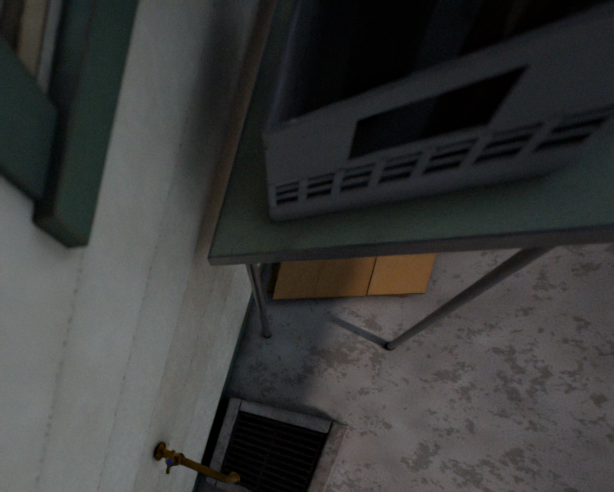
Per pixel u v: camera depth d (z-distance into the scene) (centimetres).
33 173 22.4
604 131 22.3
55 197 22.5
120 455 52.4
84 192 24.4
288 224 41.5
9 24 21.9
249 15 45.2
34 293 26.9
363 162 29.3
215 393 101.1
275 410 95.6
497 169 27.0
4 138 20.0
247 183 45.4
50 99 23.4
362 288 88.2
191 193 46.5
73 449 39.6
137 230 37.2
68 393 35.8
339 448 84.4
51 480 37.9
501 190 29.1
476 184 29.0
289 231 41.4
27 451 31.7
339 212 37.7
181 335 60.5
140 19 28.8
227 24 41.6
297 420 91.4
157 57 31.8
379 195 32.9
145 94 32.0
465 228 30.6
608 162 25.3
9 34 21.8
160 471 72.5
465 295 47.9
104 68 22.6
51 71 23.4
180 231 47.1
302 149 29.3
